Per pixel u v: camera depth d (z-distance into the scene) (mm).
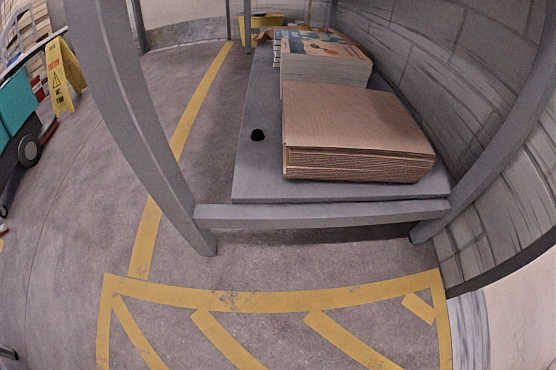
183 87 1026
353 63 446
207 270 474
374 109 374
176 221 335
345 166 334
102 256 456
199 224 359
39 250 406
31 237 424
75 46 92
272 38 800
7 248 340
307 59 447
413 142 320
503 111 250
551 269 333
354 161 323
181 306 412
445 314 384
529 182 196
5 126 376
